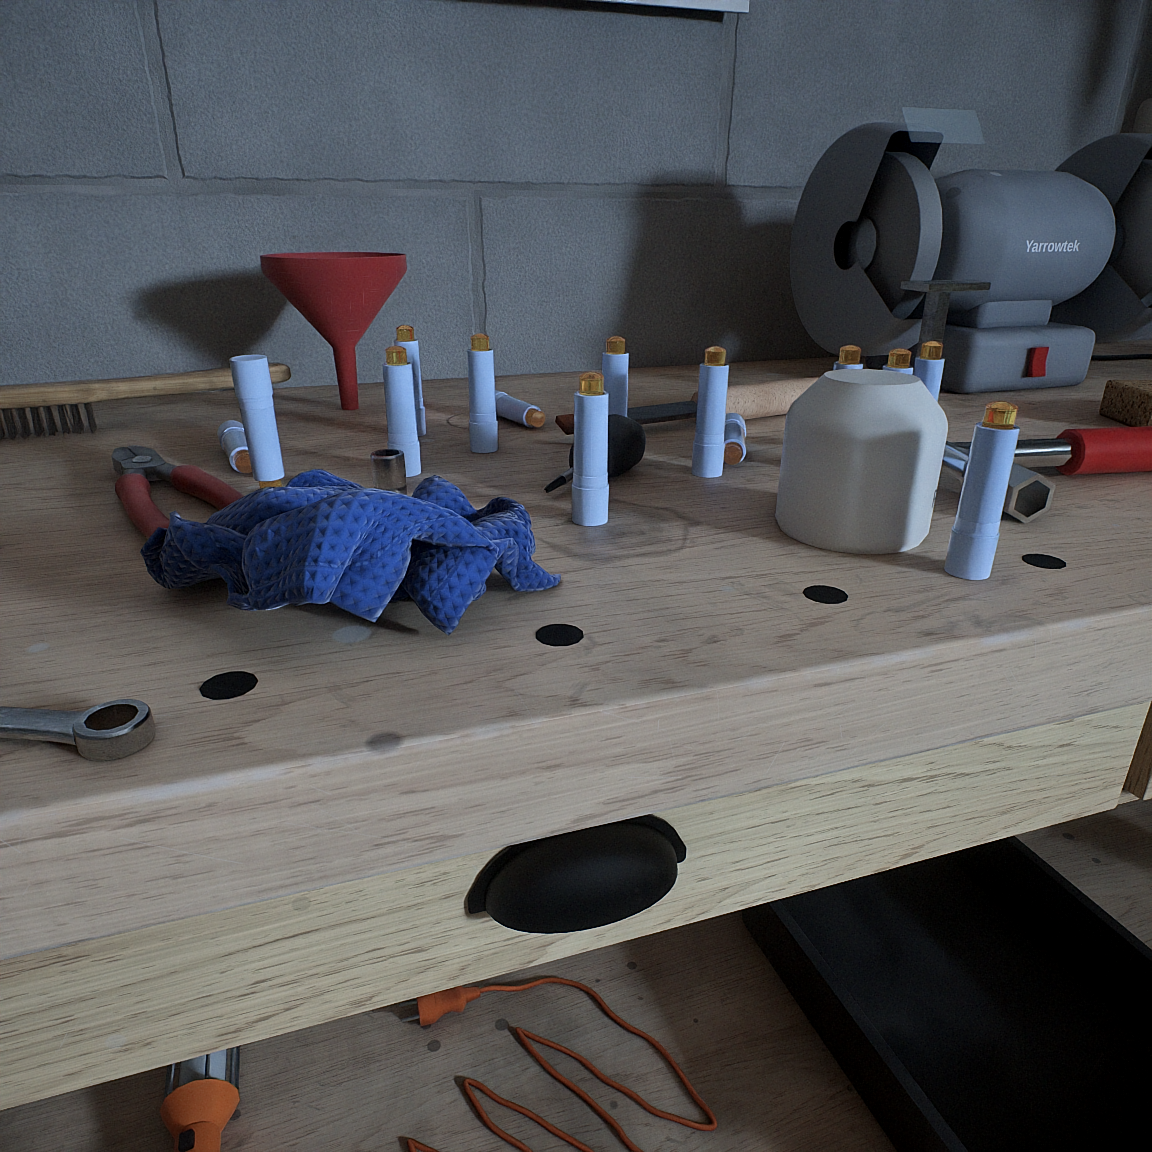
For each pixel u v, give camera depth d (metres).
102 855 0.238
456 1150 0.762
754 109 0.829
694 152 0.826
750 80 0.817
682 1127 0.782
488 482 0.507
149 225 0.705
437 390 0.771
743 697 0.292
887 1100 0.762
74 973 0.313
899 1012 0.891
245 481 0.507
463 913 0.364
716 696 0.288
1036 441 0.511
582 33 0.754
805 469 0.400
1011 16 0.876
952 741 0.337
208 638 0.320
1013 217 0.708
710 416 0.502
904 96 0.873
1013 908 1.009
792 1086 0.819
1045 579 0.374
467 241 0.791
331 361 0.793
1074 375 0.780
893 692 0.315
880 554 0.401
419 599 0.307
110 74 0.658
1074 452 0.511
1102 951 0.896
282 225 0.737
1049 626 0.332
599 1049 0.855
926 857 0.454
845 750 0.319
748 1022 0.884
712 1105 0.801
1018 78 0.906
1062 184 0.735
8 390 0.585
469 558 0.308
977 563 0.369
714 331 0.906
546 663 0.303
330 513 0.273
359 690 0.285
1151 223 0.771
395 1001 0.371
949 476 0.521
